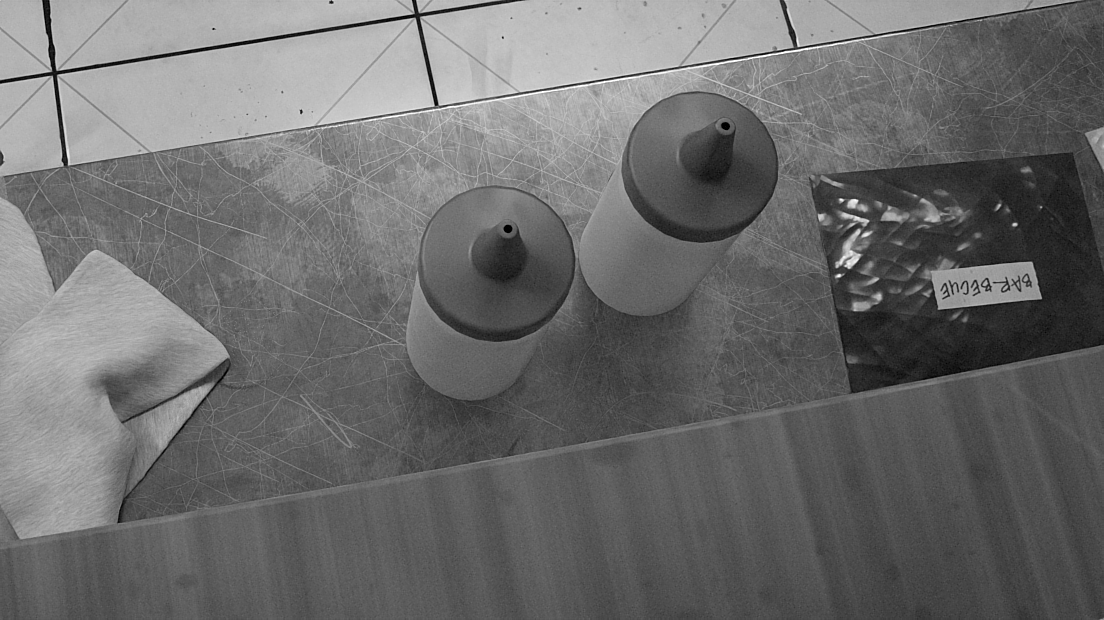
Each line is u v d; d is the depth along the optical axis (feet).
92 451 2.714
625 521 1.142
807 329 2.860
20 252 2.922
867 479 1.150
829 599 1.119
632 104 3.024
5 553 1.138
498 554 1.135
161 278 2.909
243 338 2.867
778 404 2.811
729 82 3.038
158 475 2.778
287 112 6.202
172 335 2.811
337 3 6.371
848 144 2.989
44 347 2.806
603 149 2.991
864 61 3.051
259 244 2.931
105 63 6.287
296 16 6.352
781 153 2.984
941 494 1.145
